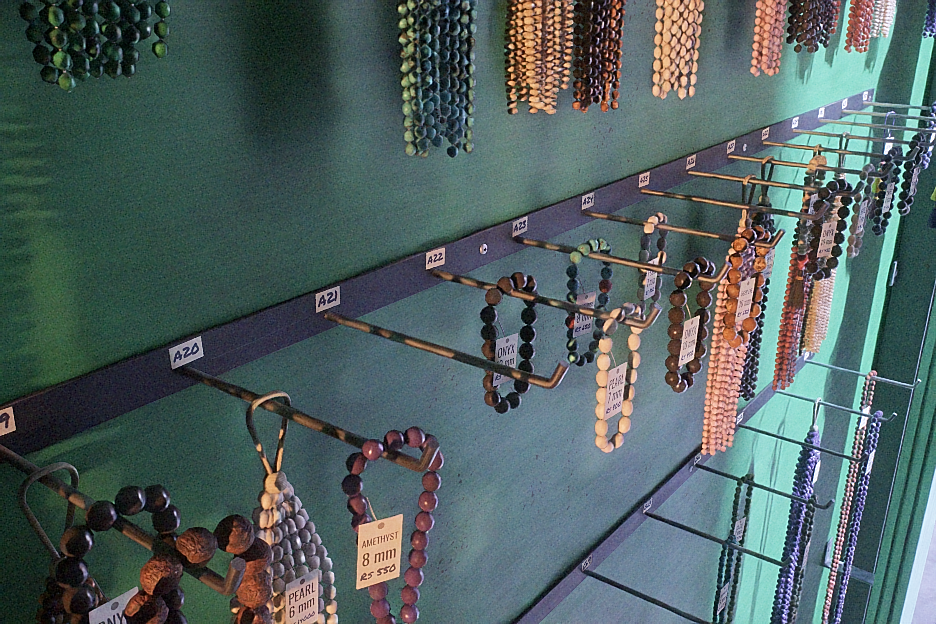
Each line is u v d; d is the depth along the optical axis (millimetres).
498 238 551
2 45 300
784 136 916
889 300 1537
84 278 343
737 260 550
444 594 606
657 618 965
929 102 1397
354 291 459
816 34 794
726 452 1020
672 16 577
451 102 419
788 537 1126
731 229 870
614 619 865
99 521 272
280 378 438
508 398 502
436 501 333
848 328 1348
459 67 420
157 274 369
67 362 346
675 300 490
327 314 445
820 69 968
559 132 585
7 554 345
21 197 317
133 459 380
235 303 405
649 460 841
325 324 448
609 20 534
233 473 428
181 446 399
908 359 1525
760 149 870
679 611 724
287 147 407
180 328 384
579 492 737
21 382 333
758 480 1152
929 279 1469
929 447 1348
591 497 758
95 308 350
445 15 401
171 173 363
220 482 423
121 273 355
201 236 381
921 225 1453
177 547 252
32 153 316
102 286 350
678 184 740
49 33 266
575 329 541
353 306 461
